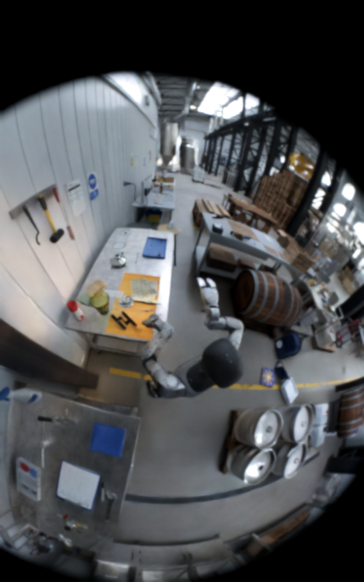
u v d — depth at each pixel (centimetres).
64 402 66.7
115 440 58.9
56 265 85.5
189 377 50.6
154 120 123.1
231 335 60.3
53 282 87.2
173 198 208.1
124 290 113.0
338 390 106.7
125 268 123.6
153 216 263.1
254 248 138.9
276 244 152.0
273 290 123.8
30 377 75.6
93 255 135.7
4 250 42.8
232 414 132.9
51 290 87.1
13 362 45.2
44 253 70.6
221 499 84.1
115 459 54.9
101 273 121.6
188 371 52.1
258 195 401.9
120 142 82.9
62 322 107.9
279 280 125.7
